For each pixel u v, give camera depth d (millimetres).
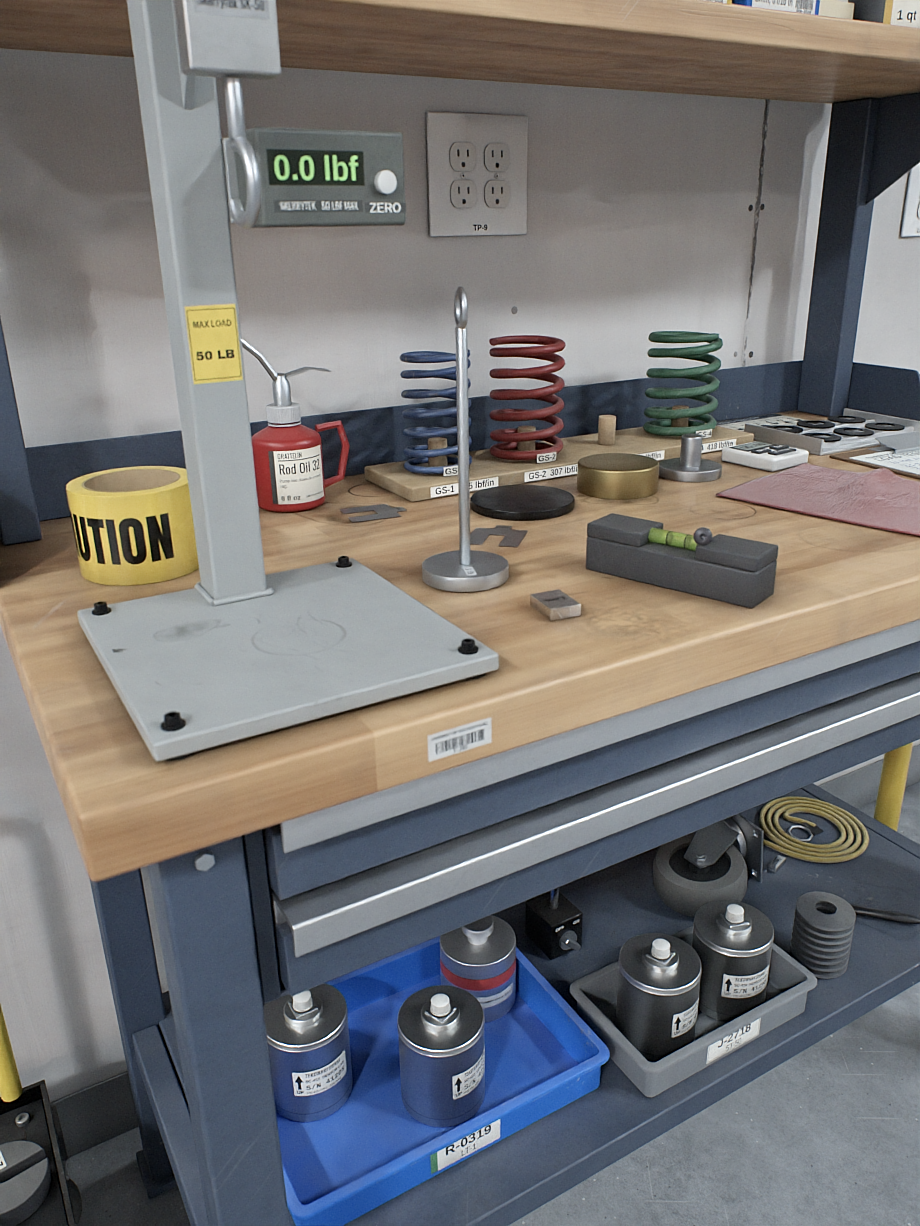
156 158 602
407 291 1122
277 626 662
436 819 647
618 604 735
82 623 680
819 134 1363
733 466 1143
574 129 1165
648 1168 1235
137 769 520
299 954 596
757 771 777
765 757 777
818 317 1398
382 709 580
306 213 601
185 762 526
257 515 698
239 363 656
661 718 697
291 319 1063
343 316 1092
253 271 1026
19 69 865
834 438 1212
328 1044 976
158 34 570
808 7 1000
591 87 1126
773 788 834
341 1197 874
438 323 1155
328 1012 1002
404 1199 924
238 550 699
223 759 528
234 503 686
